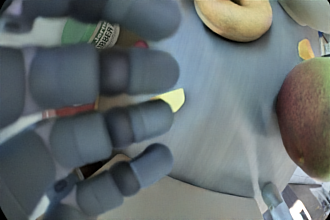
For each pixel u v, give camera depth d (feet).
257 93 0.363
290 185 1.868
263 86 0.353
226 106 0.400
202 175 0.454
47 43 0.346
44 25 0.270
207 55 0.392
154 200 0.342
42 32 0.280
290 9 0.191
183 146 0.456
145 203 0.318
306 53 0.210
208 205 0.363
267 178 0.379
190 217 0.298
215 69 0.392
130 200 0.310
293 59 0.286
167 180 0.458
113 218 0.223
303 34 0.224
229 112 0.400
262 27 0.226
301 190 1.424
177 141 0.459
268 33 0.308
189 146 0.451
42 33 0.283
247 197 0.414
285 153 0.345
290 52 0.286
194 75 0.413
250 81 0.365
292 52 0.281
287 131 0.199
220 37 0.369
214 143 0.426
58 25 0.359
